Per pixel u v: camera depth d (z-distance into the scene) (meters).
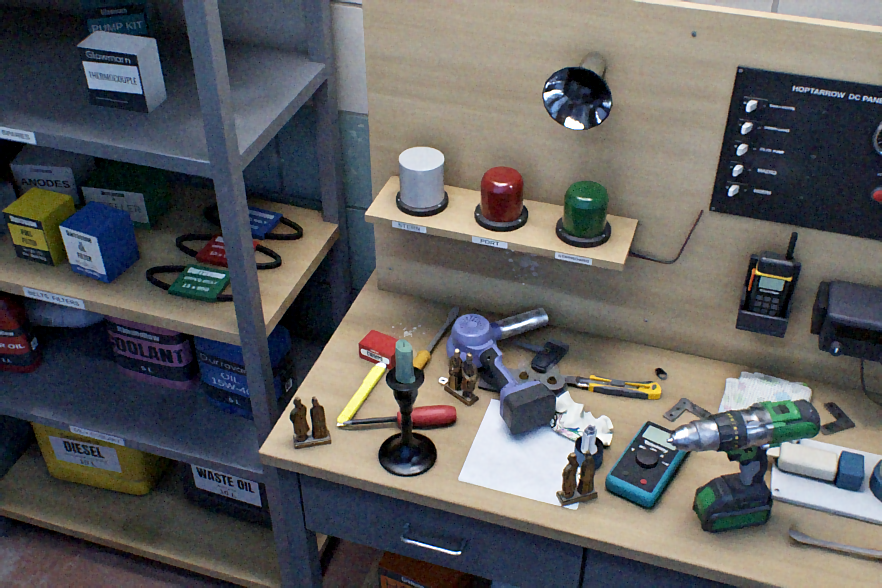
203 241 2.043
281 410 2.153
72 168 2.095
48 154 2.127
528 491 1.624
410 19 1.636
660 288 1.805
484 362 1.770
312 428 1.689
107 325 2.196
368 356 1.852
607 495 1.619
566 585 1.696
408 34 1.654
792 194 1.610
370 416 1.752
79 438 2.426
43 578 2.482
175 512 2.489
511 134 1.708
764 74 1.506
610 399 1.785
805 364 1.808
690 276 1.770
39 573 2.493
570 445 1.700
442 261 1.925
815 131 1.535
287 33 1.927
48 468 2.546
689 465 1.668
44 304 2.344
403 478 1.645
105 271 1.918
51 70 1.841
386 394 1.794
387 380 1.566
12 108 1.732
